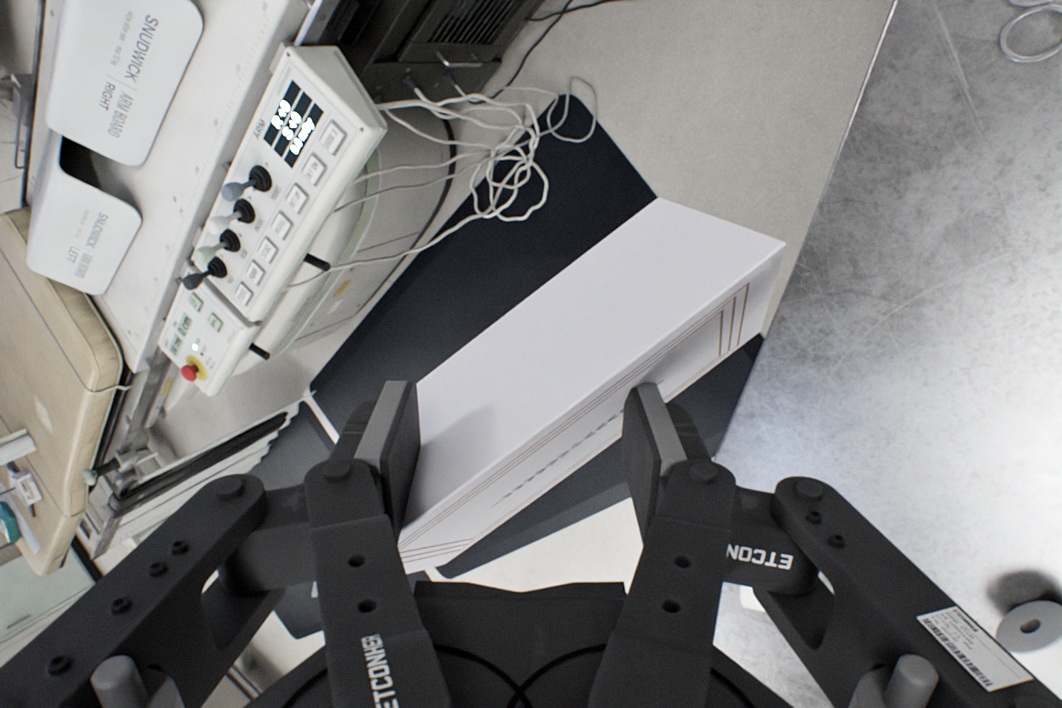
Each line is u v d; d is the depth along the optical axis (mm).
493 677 78
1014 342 371
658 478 126
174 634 89
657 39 1248
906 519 449
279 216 850
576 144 1419
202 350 1109
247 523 106
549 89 1418
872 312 414
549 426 134
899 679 77
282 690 75
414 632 76
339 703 64
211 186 934
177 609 89
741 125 1223
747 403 489
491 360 180
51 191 1008
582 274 188
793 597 114
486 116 1532
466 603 89
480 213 1615
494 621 86
